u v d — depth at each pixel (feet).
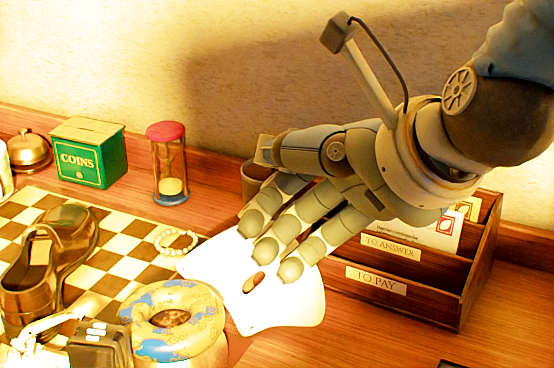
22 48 4.502
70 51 4.344
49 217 3.732
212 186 4.267
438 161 2.025
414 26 3.366
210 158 4.168
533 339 3.196
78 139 4.126
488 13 3.196
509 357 3.108
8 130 4.803
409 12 3.346
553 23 1.558
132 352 2.797
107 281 3.555
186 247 3.777
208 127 4.157
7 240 3.844
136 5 3.985
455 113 1.722
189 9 3.850
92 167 4.186
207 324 2.842
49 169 4.449
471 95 1.688
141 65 4.161
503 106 1.661
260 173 4.062
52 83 4.528
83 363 2.612
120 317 2.885
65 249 3.534
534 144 1.697
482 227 3.296
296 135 2.320
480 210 3.438
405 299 3.293
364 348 3.162
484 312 3.344
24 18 4.381
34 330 2.896
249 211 2.508
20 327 3.133
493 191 3.576
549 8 1.556
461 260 3.242
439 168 2.018
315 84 3.730
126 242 3.818
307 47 3.653
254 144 4.072
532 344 3.171
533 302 3.397
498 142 1.692
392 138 1.909
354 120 3.728
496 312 3.343
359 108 3.684
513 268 3.607
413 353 3.134
